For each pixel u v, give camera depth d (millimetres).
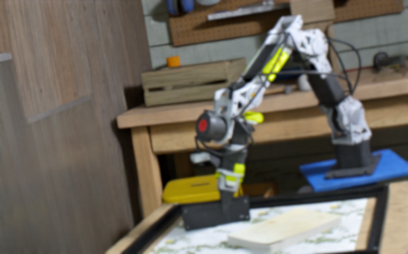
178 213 1896
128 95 3405
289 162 3461
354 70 3211
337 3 3297
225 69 3054
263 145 3512
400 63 2897
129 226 3214
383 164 1894
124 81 3387
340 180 1839
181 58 3665
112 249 1727
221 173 1763
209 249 1588
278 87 3145
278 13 3419
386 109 2723
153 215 1964
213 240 1646
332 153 3369
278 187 3490
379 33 3244
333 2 3305
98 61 3173
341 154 1906
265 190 3343
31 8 2732
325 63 1863
